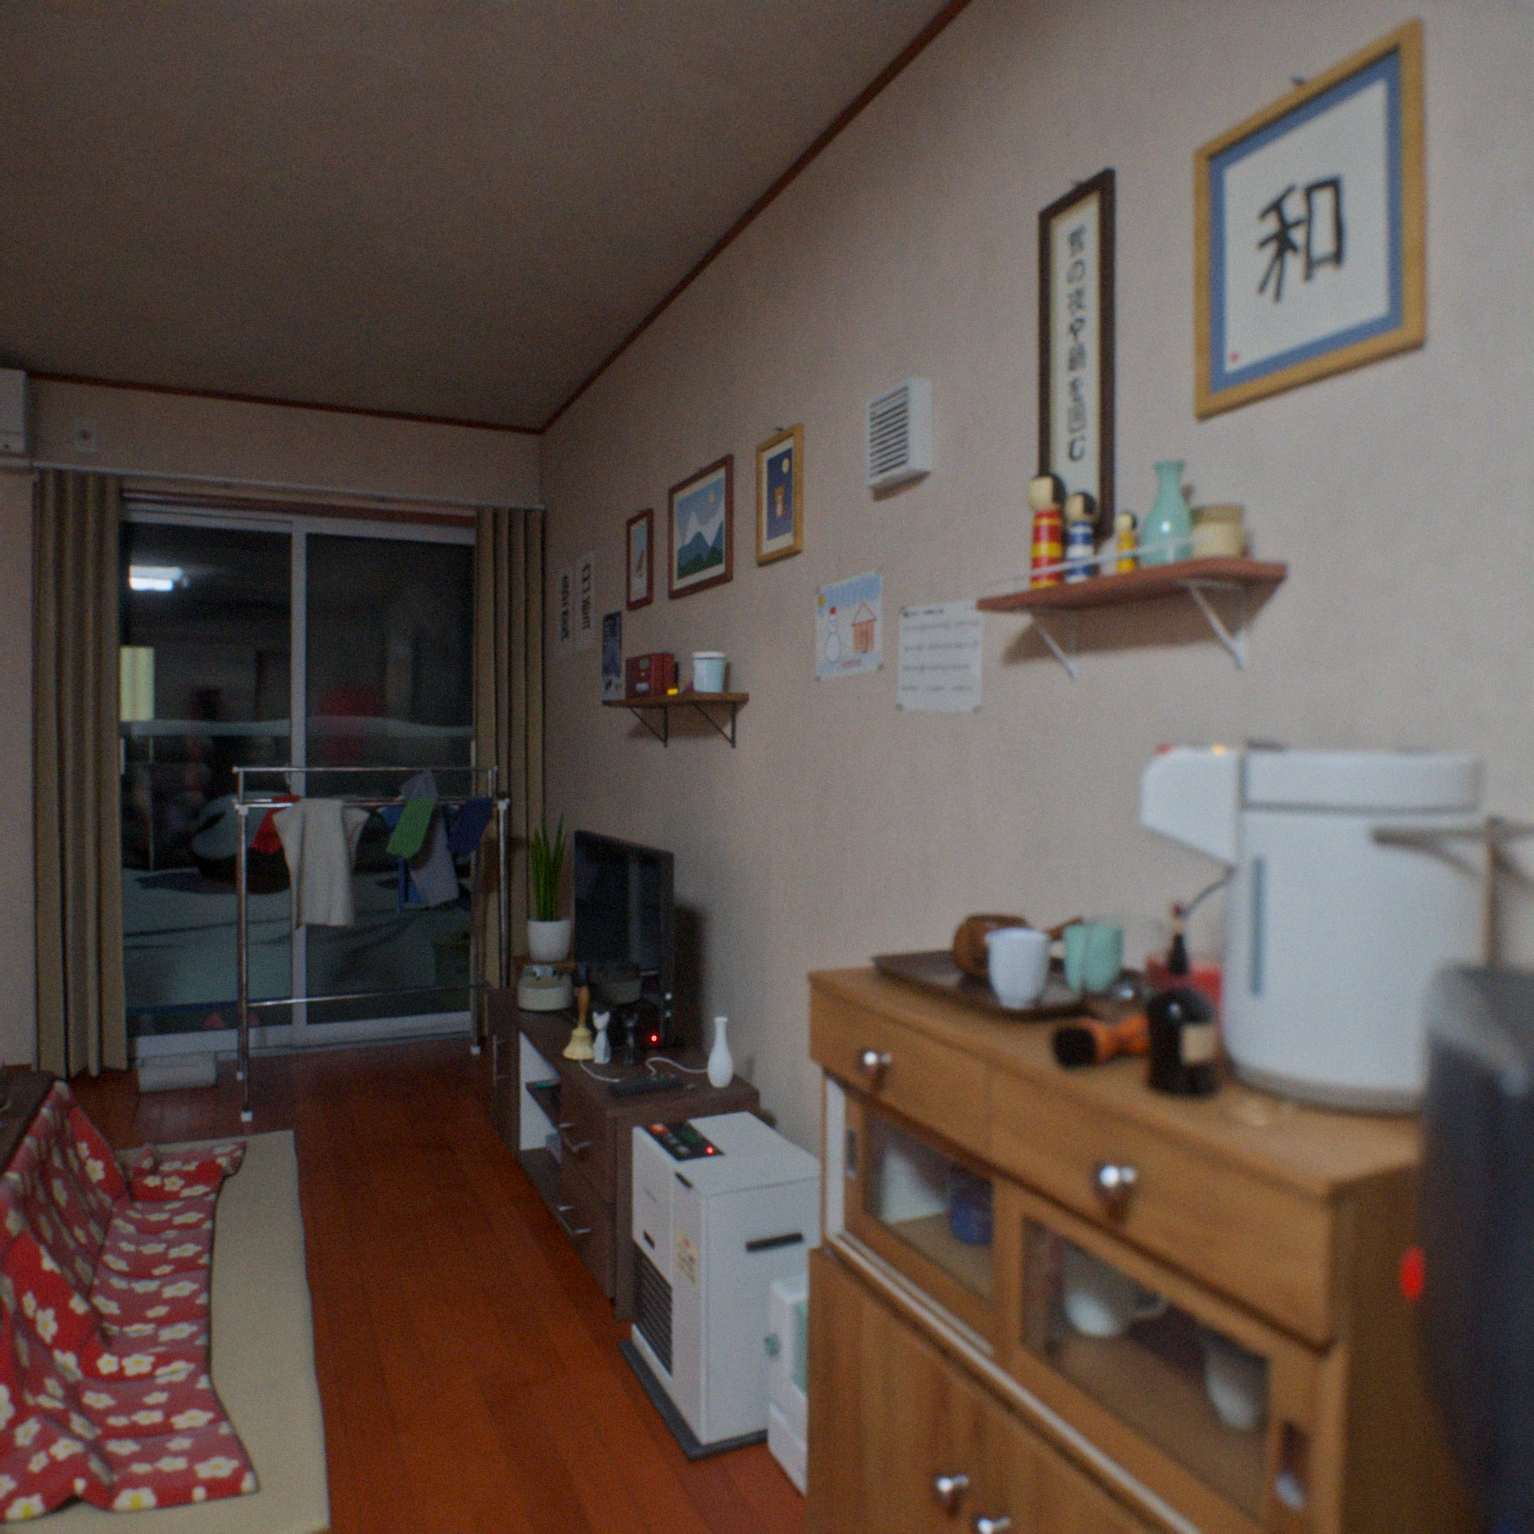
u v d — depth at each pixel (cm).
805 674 239.1
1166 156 144.6
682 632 305.7
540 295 314.8
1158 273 146.2
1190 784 100.5
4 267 292.8
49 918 373.3
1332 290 121.7
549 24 194.1
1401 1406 81.7
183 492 397.5
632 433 344.9
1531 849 103.4
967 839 185.7
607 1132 222.5
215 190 252.9
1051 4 165.1
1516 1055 52.7
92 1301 214.7
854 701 220.0
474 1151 317.9
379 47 200.4
